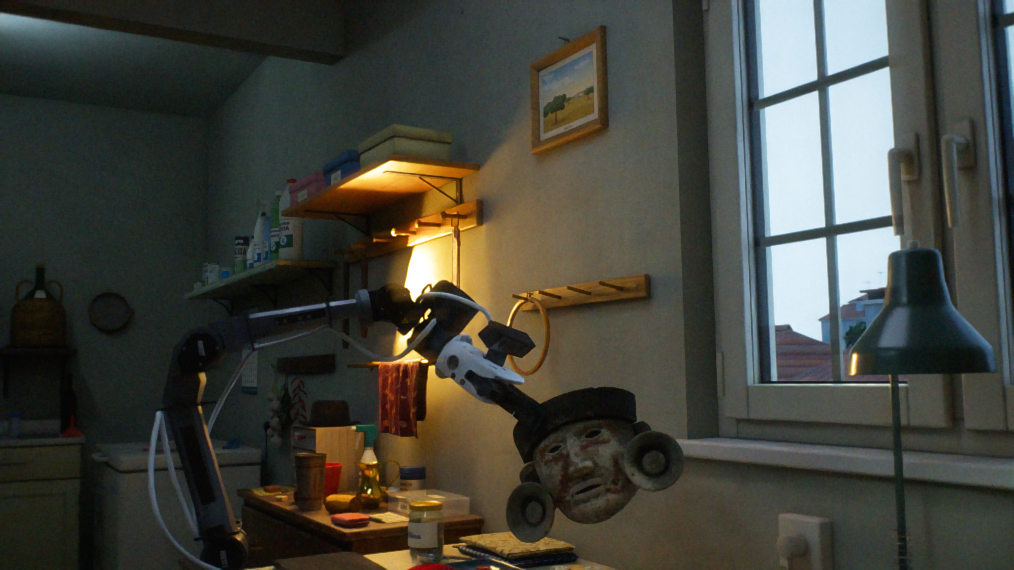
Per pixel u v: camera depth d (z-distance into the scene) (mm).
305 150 3633
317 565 1822
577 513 1206
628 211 1851
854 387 1431
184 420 1244
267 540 2618
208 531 1221
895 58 1386
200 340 1243
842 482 1380
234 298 4503
